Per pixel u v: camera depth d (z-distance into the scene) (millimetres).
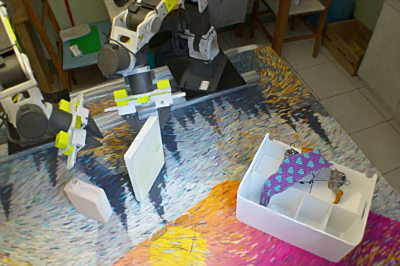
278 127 1162
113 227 934
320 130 1152
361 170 1046
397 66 2014
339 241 771
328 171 922
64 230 926
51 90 2230
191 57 1123
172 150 1103
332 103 2324
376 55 2156
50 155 1091
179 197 995
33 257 874
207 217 954
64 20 2280
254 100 1244
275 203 968
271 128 1159
